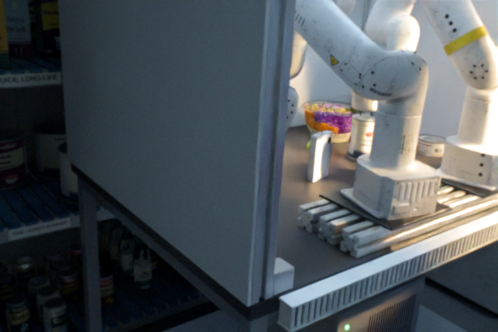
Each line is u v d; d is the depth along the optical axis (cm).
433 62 158.7
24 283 177.3
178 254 88.7
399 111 91.0
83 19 104.0
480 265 208.5
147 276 179.1
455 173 113.3
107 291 171.3
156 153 87.8
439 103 159.3
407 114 91.1
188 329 156.4
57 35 146.5
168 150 84.3
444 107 158.2
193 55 73.7
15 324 155.4
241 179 69.2
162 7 78.5
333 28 84.7
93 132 109.6
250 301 73.1
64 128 170.9
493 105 108.3
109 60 97.1
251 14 62.1
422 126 165.4
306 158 137.6
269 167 68.9
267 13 60.2
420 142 146.7
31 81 128.9
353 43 83.2
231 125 69.0
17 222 138.4
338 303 81.4
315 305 78.0
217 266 77.8
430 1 100.3
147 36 83.7
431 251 93.6
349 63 83.9
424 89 91.3
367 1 169.7
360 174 96.8
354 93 127.3
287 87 65.4
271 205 70.1
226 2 65.6
